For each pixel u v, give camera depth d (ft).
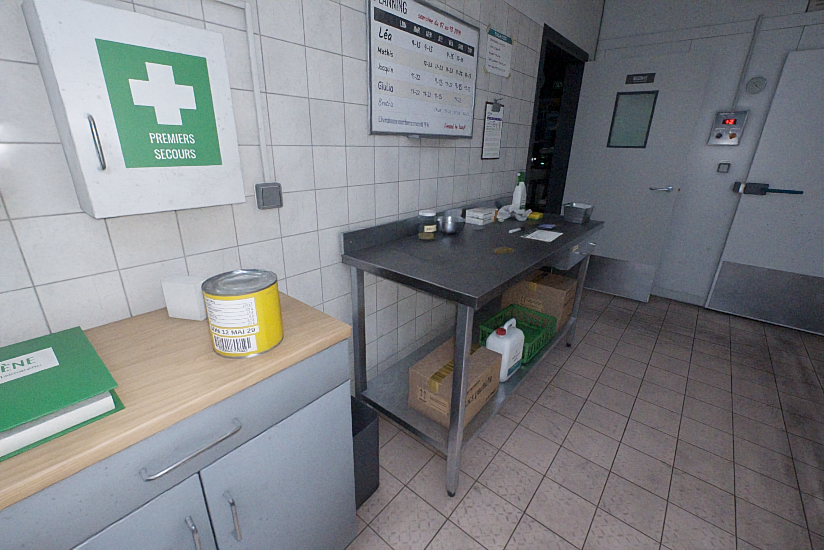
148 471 2.065
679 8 9.334
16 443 1.765
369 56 4.382
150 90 2.503
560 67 17.350
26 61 2.342
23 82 2.353
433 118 5.618
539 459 5.280
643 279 10.547
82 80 2.236
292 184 4.025
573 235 6.067
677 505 4.654
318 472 3.203
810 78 8.067
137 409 2.068
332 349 2.980
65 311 2.781
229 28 3.193
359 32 4.239
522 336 5.798
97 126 2.338
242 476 2.579
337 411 3.209
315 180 4.245
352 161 4.605
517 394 6.641
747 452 5.498
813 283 8.832
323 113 4.119
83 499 1.847
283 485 2.910
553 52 9.112
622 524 4.402
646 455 5.397
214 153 2.911
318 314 3.244
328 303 4.852
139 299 3.143
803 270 8.890
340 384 3.181
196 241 3.392
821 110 8.080
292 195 4.058
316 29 3.820
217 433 2.347
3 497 1.586
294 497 3.041
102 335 2.816
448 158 6.206
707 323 9.537
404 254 4.811
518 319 7.819
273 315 2.646
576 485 4.891
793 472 5.176
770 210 9.001
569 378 7.136
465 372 4.033
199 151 2.825
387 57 4.627
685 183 10.117
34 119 2.428
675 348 8.305
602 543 4.185
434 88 5.472
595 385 6.948
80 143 2.295
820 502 4.743
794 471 5.193
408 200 5.642
